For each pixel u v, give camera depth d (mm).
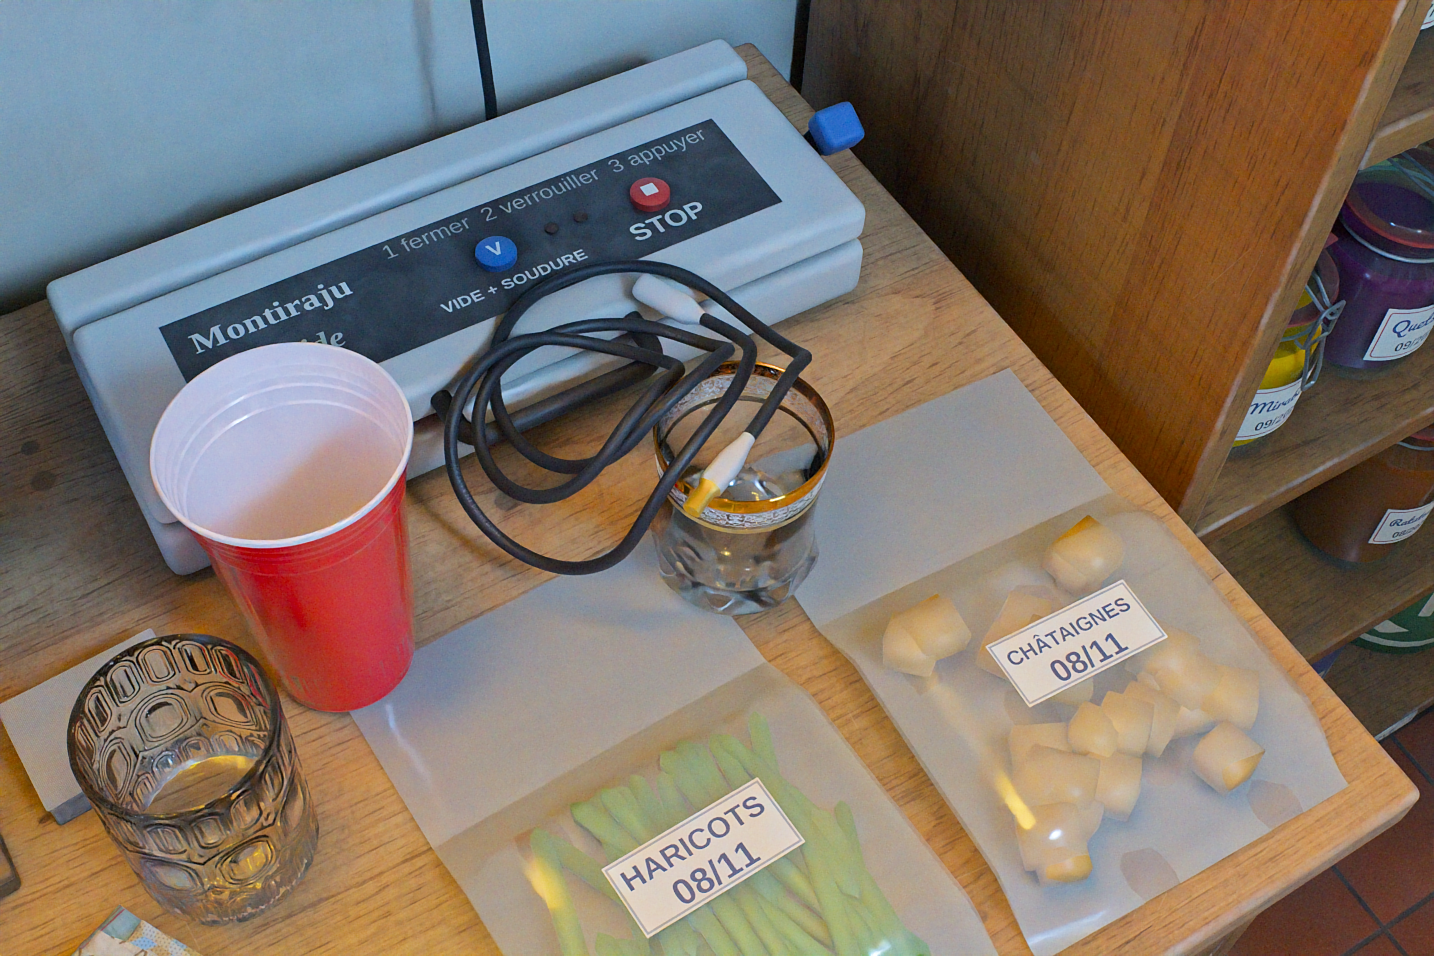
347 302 794
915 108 969
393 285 801
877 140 1022
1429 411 1005
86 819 707
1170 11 745
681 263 818
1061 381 950
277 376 678
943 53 920
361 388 676
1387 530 1283
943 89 935
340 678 709
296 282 800
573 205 837
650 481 824
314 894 692
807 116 983
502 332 779
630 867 667
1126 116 804
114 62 815
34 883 689
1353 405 1003
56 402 837
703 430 702
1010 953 690
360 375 672
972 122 923
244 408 680
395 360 775
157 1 803
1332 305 883
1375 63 653
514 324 785
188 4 814
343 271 805
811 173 858
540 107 876
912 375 871
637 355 780
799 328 886
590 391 776
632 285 808
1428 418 1012
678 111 882
